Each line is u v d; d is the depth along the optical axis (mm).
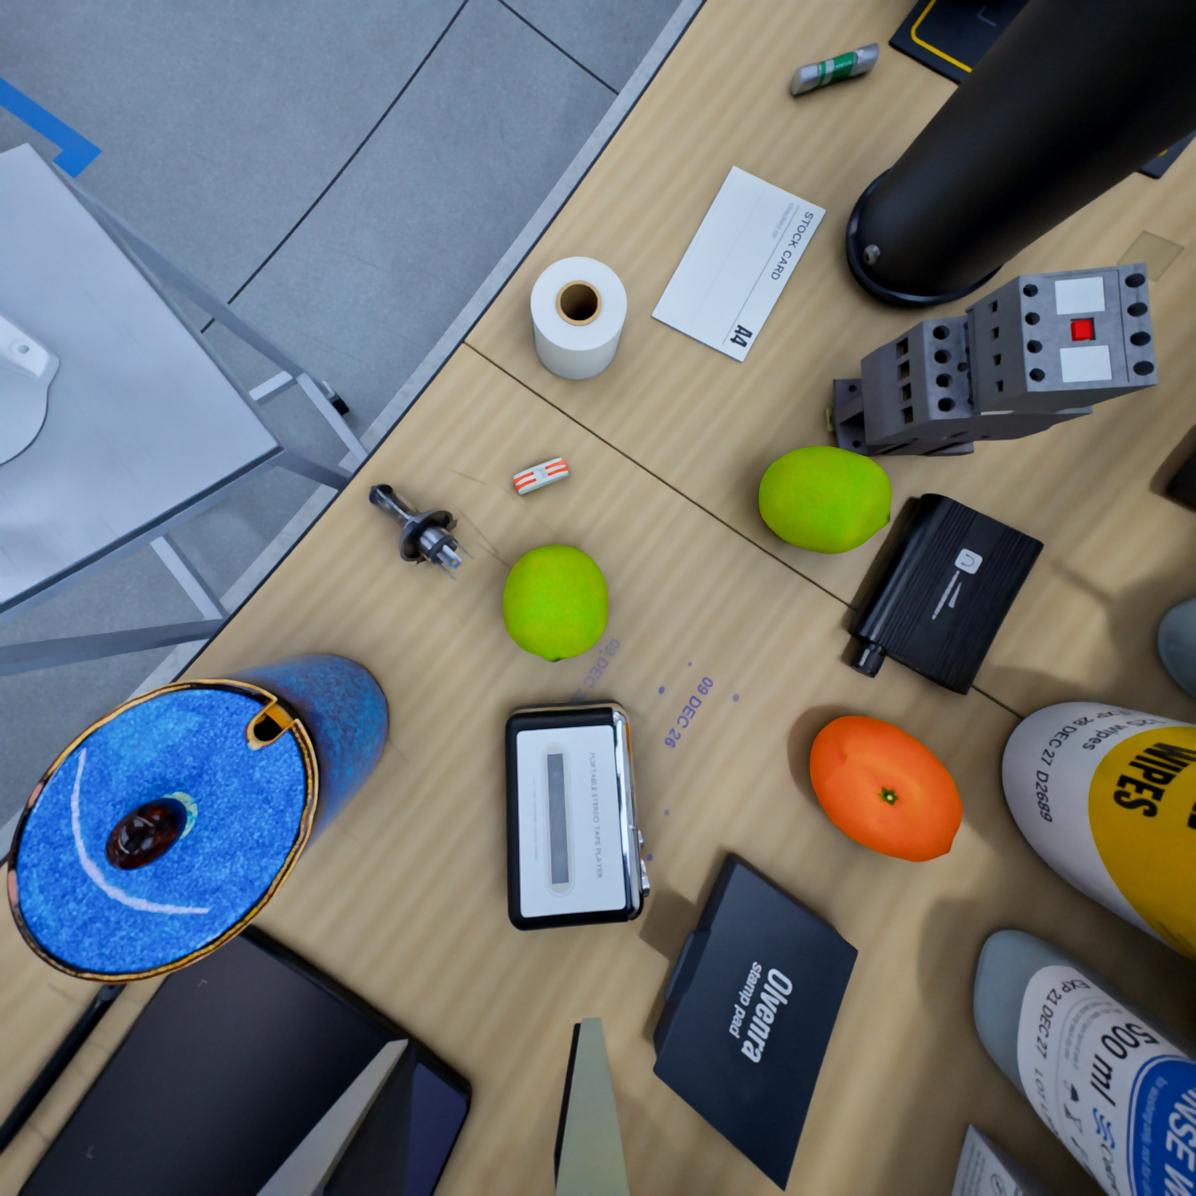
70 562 536
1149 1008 331
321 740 246
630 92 1377
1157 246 394
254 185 1316
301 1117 306
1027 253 392
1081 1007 287
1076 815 300
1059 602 360
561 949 324
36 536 539
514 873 305
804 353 380
